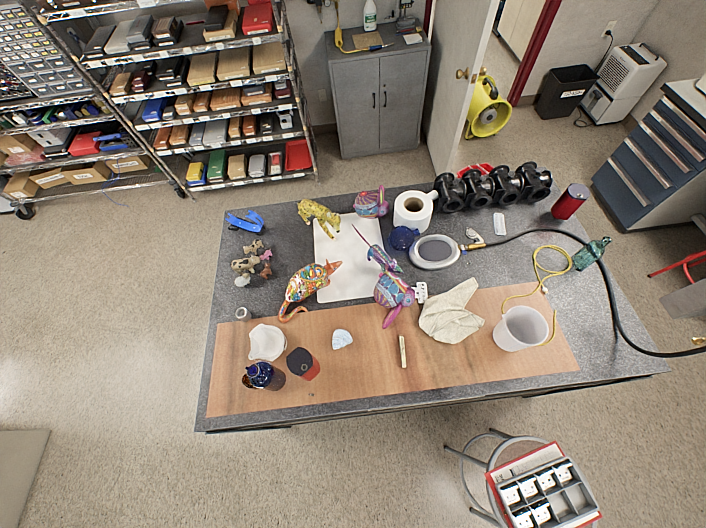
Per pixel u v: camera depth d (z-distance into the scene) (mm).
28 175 2650
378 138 2682
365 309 1072
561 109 2808
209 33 1643
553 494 981
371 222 1260
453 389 921
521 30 3176
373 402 921
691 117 1635
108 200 2832
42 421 1884
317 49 2393
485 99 2540
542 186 1181
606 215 2310
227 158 2683
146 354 2049
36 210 2842
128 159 2609
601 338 961
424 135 2934
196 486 1649
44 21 1493
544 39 2506
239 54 1928
